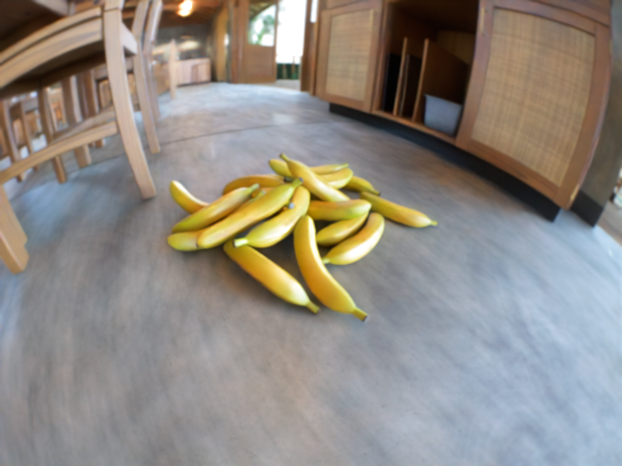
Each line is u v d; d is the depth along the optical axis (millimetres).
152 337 210
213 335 230
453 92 957
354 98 1150
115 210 407
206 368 195
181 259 320
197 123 1091
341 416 168
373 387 193
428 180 636
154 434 119
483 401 159
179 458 107
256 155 689
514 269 337
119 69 273
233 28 4305
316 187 397
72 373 129
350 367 213
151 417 133
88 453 62
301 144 802
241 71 4684
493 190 649
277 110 1415
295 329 249
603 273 297
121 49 257
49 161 745
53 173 592
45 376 101
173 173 566
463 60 916
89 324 193
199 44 7952
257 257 277
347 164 504
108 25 203
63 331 166
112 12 191
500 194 630
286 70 8075
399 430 151
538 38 309
